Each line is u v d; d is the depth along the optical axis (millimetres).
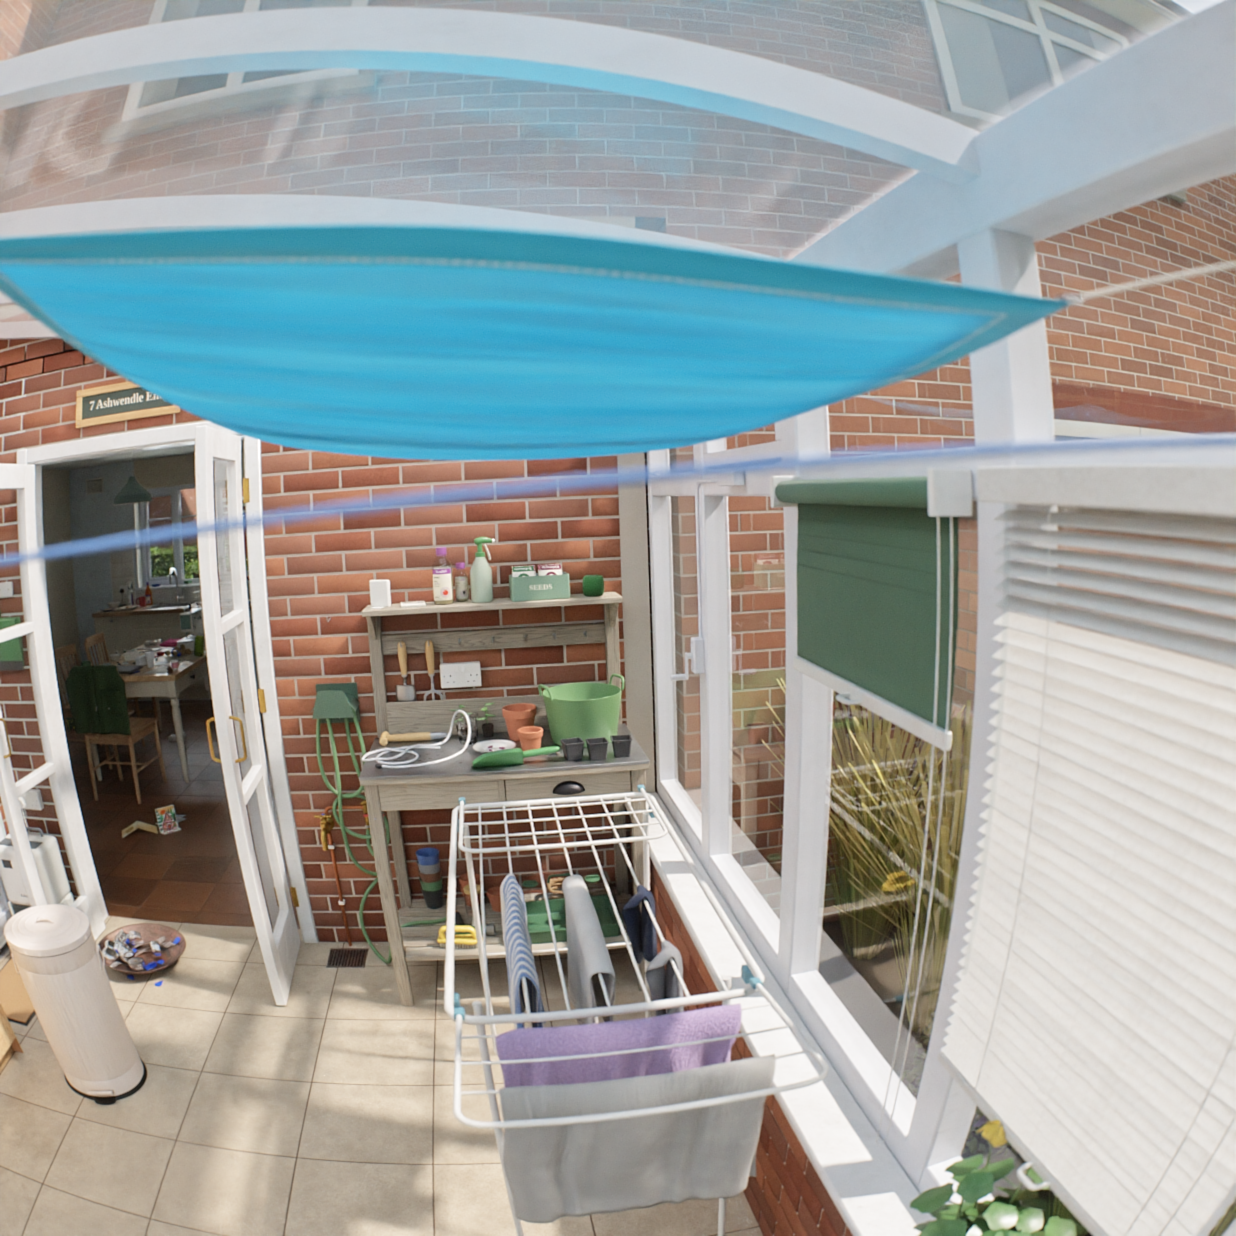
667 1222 1623
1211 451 590
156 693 4976
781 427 1719
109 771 5168
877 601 1292
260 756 2924
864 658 1350
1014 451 275
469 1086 2243
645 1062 1186
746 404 747
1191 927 555
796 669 1647
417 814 3142
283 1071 2206
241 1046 2306
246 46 712
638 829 2761
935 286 494
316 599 2995
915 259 1081
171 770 5304
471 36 758
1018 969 839
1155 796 634
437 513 3036
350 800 3093
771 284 503
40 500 2844
